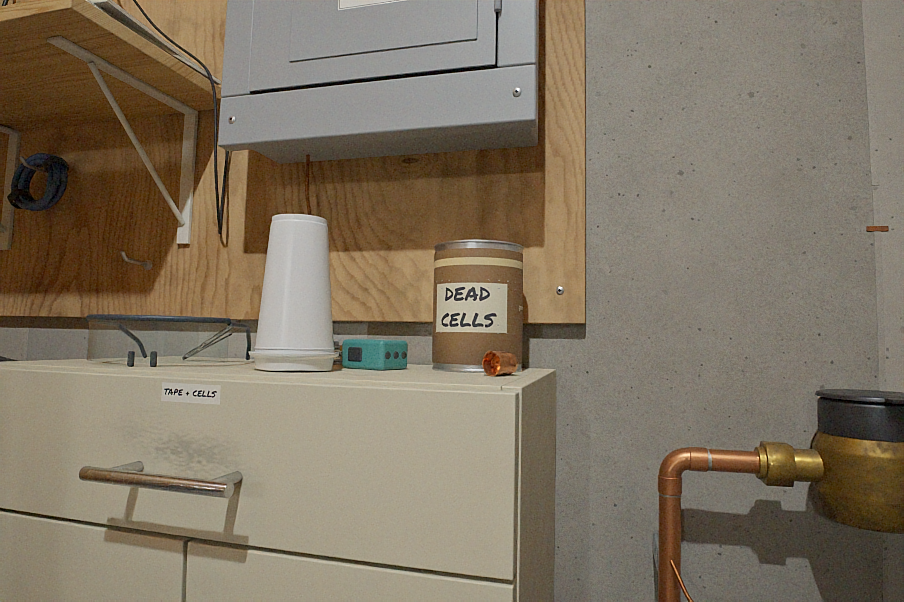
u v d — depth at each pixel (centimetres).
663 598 57.9
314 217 56.4
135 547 48.8
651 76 70.4
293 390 46.0
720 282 66.6
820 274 63.9
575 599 68.0
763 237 65.8
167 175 85.9
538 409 53.1
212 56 85.5
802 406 63.4
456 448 42.3
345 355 62.5
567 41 71.6
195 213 84.0
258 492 46.2
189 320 58.2
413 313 74.1
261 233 80.8
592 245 70.7
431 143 71.1
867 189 63.3
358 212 77.2
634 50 71.2
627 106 70.9
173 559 47.8
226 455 47.2
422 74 65.6
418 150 73.9
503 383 46.0
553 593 67.8
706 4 69.4
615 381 68.8
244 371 54.0
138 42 66.5
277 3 68.7
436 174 74.7
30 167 87.4
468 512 41.7
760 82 67.1
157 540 48.3
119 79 73.3
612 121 71.2
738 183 66.9
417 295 74.1
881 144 63.3
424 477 42.7
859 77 64.4
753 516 63.8
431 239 74.2
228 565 46.4
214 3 86.2
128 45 65.5
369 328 77.5
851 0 65.2
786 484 55.5
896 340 61.4
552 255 70.0
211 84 78.0
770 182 66.0
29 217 92.6
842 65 64.9
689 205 68.1
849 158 64.0
